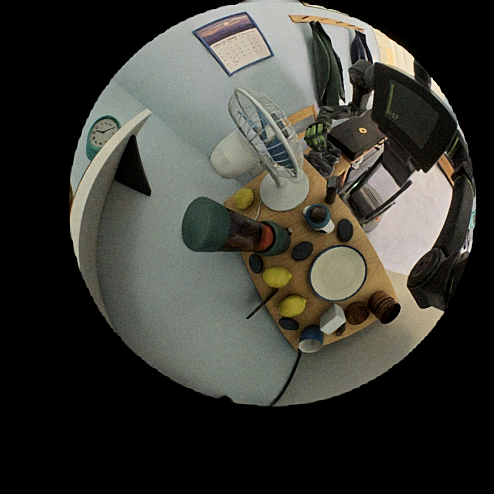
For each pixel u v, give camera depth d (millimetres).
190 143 639
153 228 215
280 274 345
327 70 411
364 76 166
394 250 830
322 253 362
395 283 329
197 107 481
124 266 95
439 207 575
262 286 408
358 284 280
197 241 135
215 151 249
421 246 647
